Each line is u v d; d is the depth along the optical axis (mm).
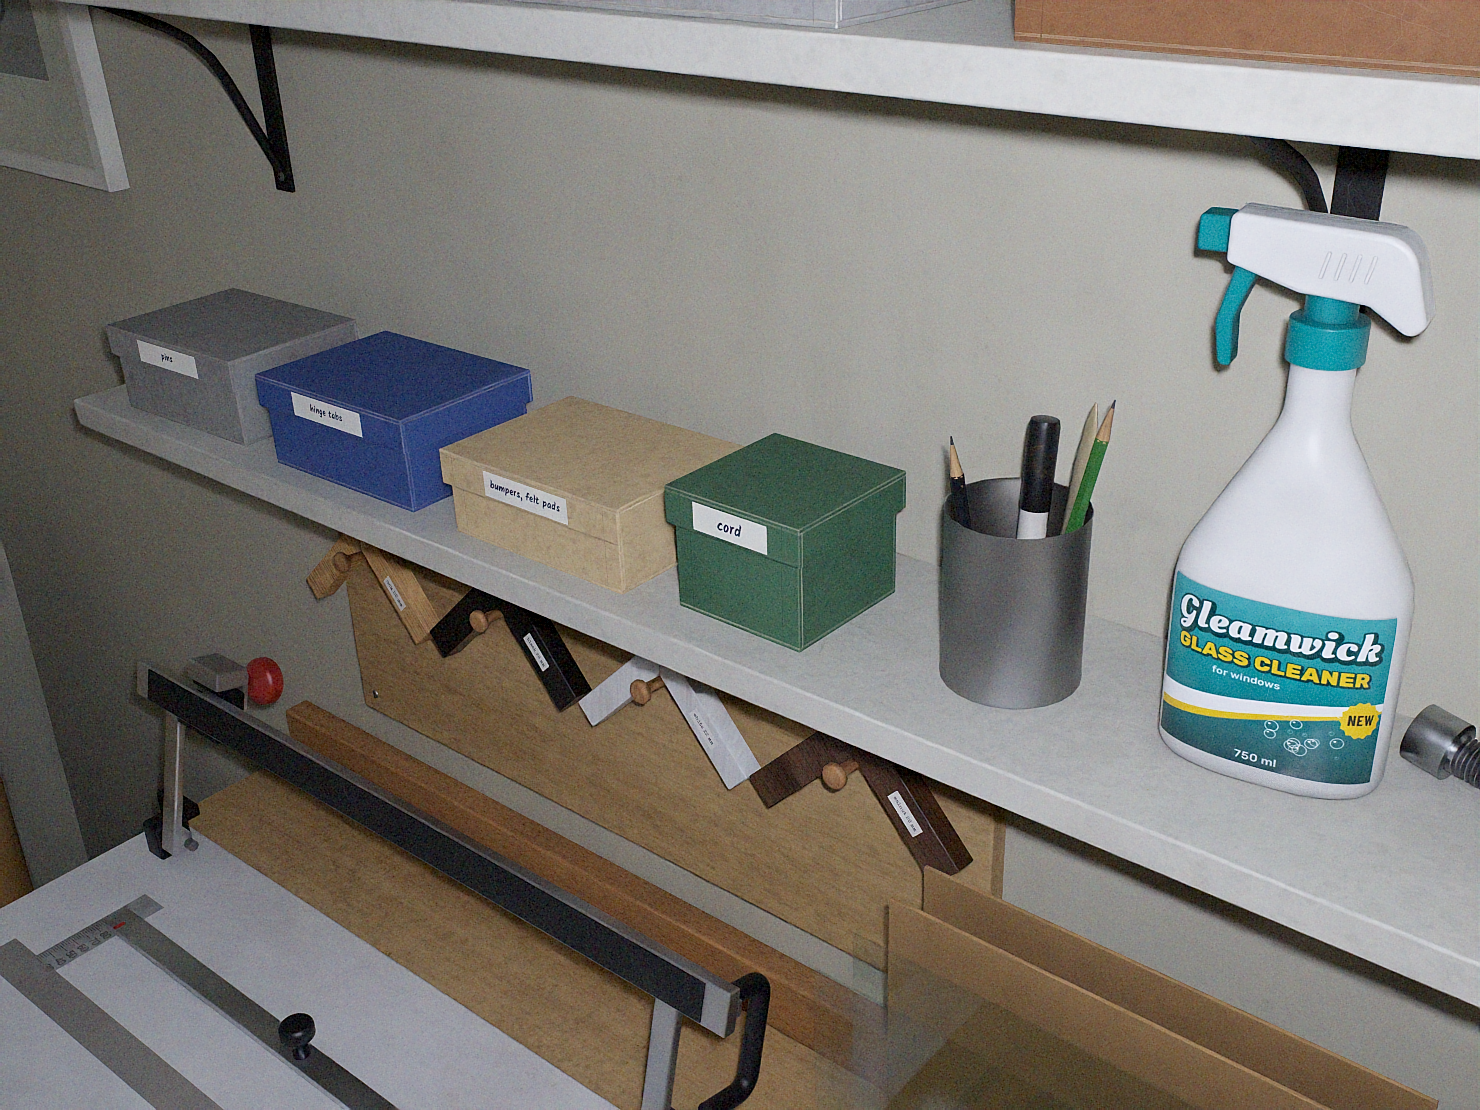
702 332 1022
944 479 935
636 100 986
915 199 876
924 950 923
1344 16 497
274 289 1335
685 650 882
